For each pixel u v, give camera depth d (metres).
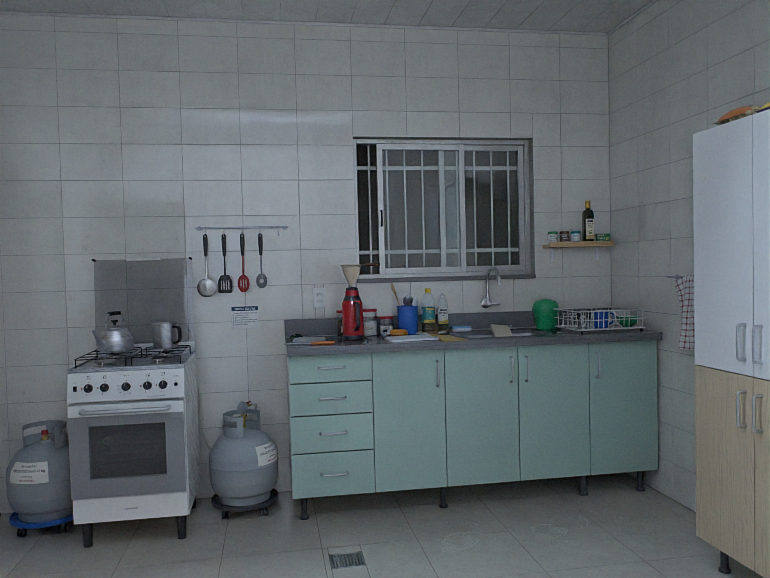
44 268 3.685
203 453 3.857
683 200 3.478
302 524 3.429
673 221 3.569
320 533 3.306
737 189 2.519
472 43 4.045
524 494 3.795
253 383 3.892
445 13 3.797
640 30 3.826
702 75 3.296
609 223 4.227
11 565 3.026
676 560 2.909
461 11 3.773
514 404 3.593
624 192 4.052
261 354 3.894
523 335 4.010
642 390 3.714
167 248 3.789
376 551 3.079
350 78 3.930
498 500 3.709
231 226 3.844
